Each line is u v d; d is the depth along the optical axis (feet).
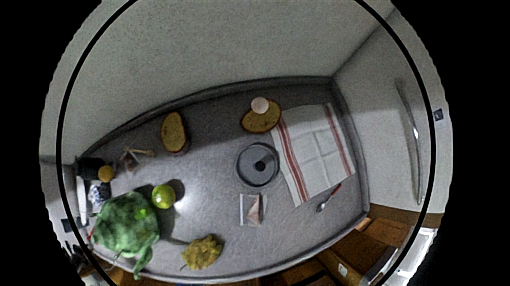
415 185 0.306
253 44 0.608
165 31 0.336
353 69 0.763
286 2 0.301
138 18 0.178
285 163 1.001
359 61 0.645
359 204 0.979
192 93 0.951
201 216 0.897
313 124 1.079
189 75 0.732
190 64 0.636
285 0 0.289
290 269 3.318
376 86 0.591
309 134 1.059
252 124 0.979
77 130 0.420
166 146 0.909
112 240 0.346
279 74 0.992
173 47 0.456
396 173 0.548
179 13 0.272
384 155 0.688
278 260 0.857
